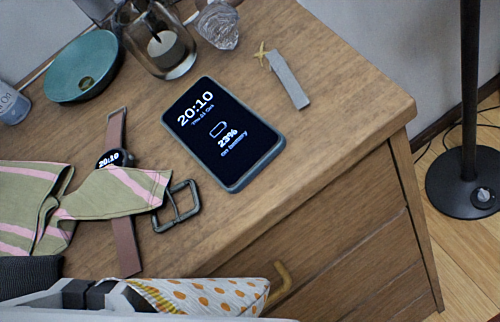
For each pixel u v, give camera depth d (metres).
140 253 0.376
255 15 0.462
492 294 1.070
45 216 0.427
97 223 0.411
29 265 0.391
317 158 0.353
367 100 0.360
